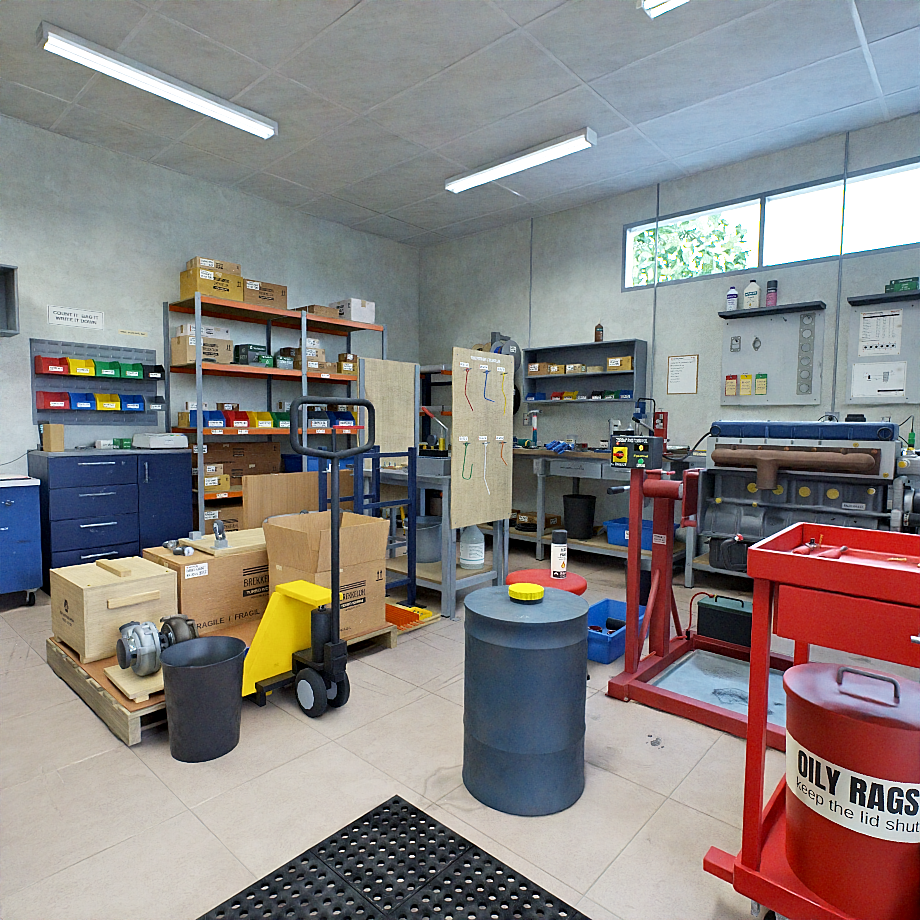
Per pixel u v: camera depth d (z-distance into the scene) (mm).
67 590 2424
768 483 2140
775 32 2818
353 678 2523
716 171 4305
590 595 3791
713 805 1706
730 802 1721
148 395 4385
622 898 1367
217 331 4498
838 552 1311
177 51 3016
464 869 1433
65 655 2452
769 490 2267
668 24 2770
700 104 3449
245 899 1336
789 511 2230
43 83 3318
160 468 4007
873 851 1136
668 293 4579
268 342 5098
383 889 1369
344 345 5716
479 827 1602
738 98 3388
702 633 2824
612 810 1679
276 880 1409
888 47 2919
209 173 4502
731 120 3633
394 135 3872
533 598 1746
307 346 4885
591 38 2877
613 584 4059
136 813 1643
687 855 1506
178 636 2176
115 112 3623
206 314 4662
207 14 2738
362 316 5263
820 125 3681
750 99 3397
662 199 4580
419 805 1691
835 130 3740
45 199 3863
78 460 3642
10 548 3326
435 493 6378
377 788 1767
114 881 1400
